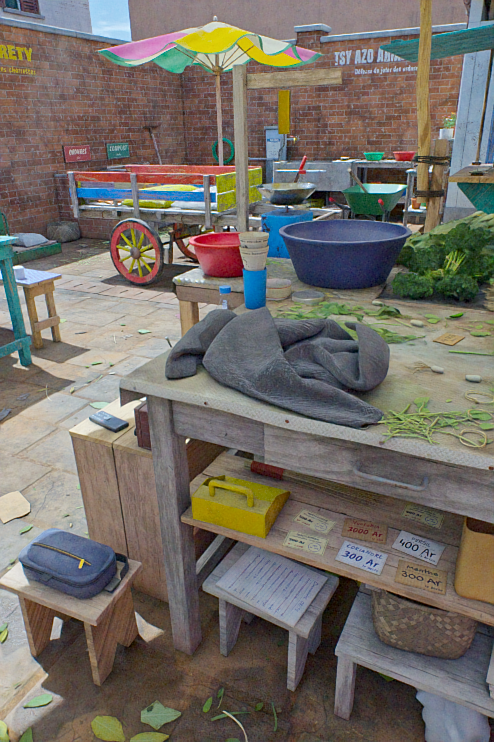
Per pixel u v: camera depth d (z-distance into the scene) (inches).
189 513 47.21
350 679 45.70
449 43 131.03
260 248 53.62
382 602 43.11
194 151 349.91
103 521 59.83
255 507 44.08
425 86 85.85
